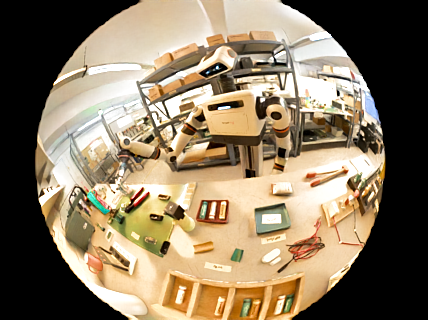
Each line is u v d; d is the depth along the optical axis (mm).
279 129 428
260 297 84
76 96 744
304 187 297
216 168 2031
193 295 111
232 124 489
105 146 3494
